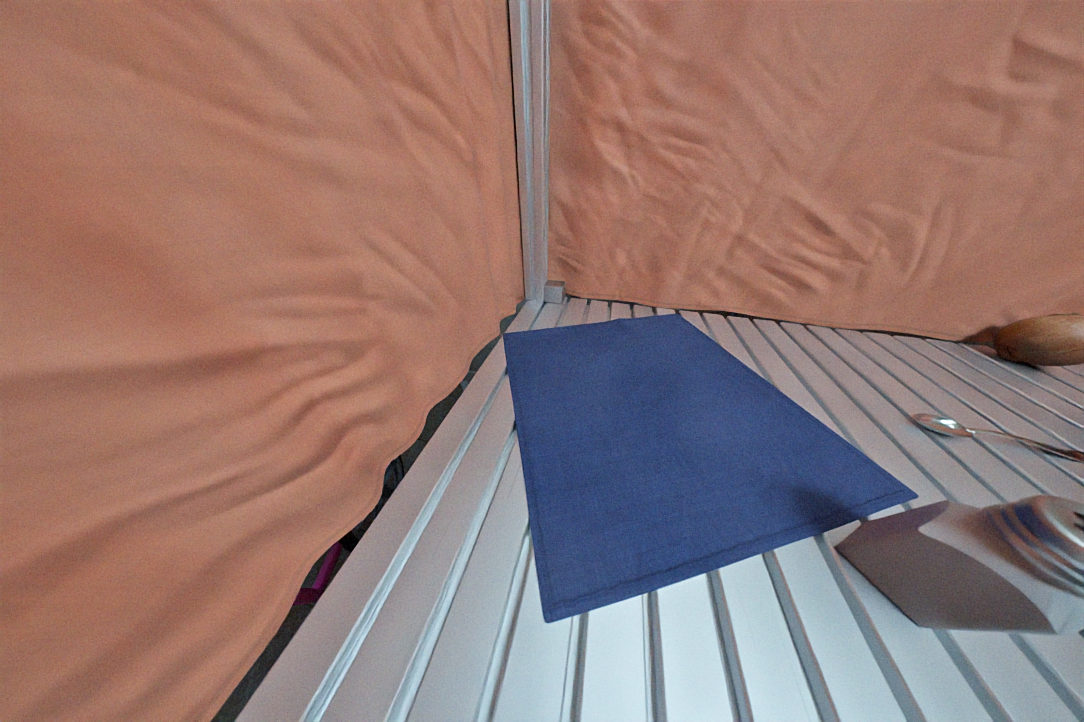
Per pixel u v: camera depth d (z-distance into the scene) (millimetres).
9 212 57
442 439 236
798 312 400
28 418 64
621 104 297
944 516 124
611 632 135
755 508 183
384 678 122
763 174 306
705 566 157
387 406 192
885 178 278
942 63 223
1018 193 260
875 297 353
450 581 158
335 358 146
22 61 58
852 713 112
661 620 139
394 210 166
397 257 176
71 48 62
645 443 229
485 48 225
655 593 149
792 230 339
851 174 287
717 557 160
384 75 146
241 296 105
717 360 327
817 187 304
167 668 96
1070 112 218
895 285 339
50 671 72
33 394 63
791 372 308
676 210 353
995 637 130
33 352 61
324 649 130
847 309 373
